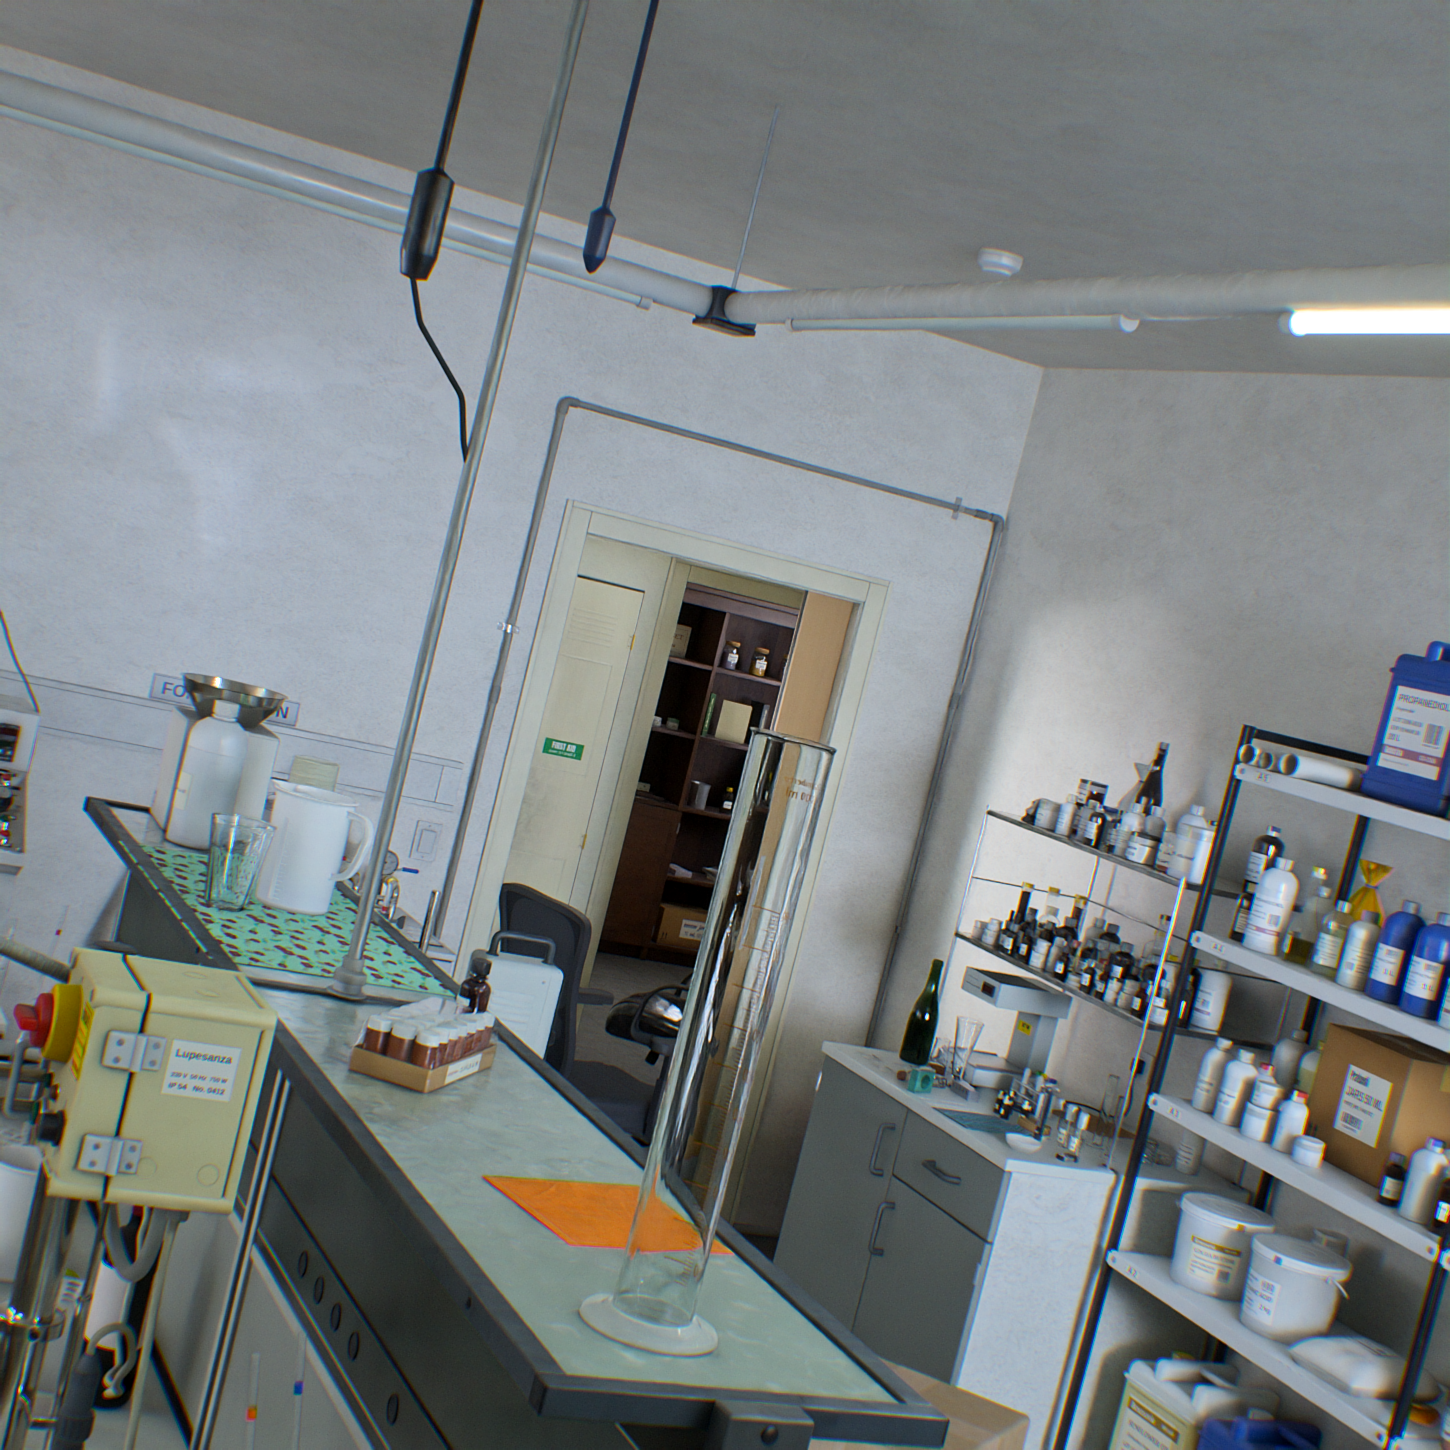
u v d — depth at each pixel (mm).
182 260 6516
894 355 7418
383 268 6739
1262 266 4990
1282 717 6173
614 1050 10054
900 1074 6210
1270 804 6148
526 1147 2303
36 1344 2234
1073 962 6246
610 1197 2193
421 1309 2205
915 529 7547
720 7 3904
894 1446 4541
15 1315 2228
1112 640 6967
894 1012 7703
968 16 3577
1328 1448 5495
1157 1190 5777
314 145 6606
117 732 6613
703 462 7223
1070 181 4605
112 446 6524
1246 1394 5453
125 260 6457
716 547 7270
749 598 12354
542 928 7023
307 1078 2349
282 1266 2638
